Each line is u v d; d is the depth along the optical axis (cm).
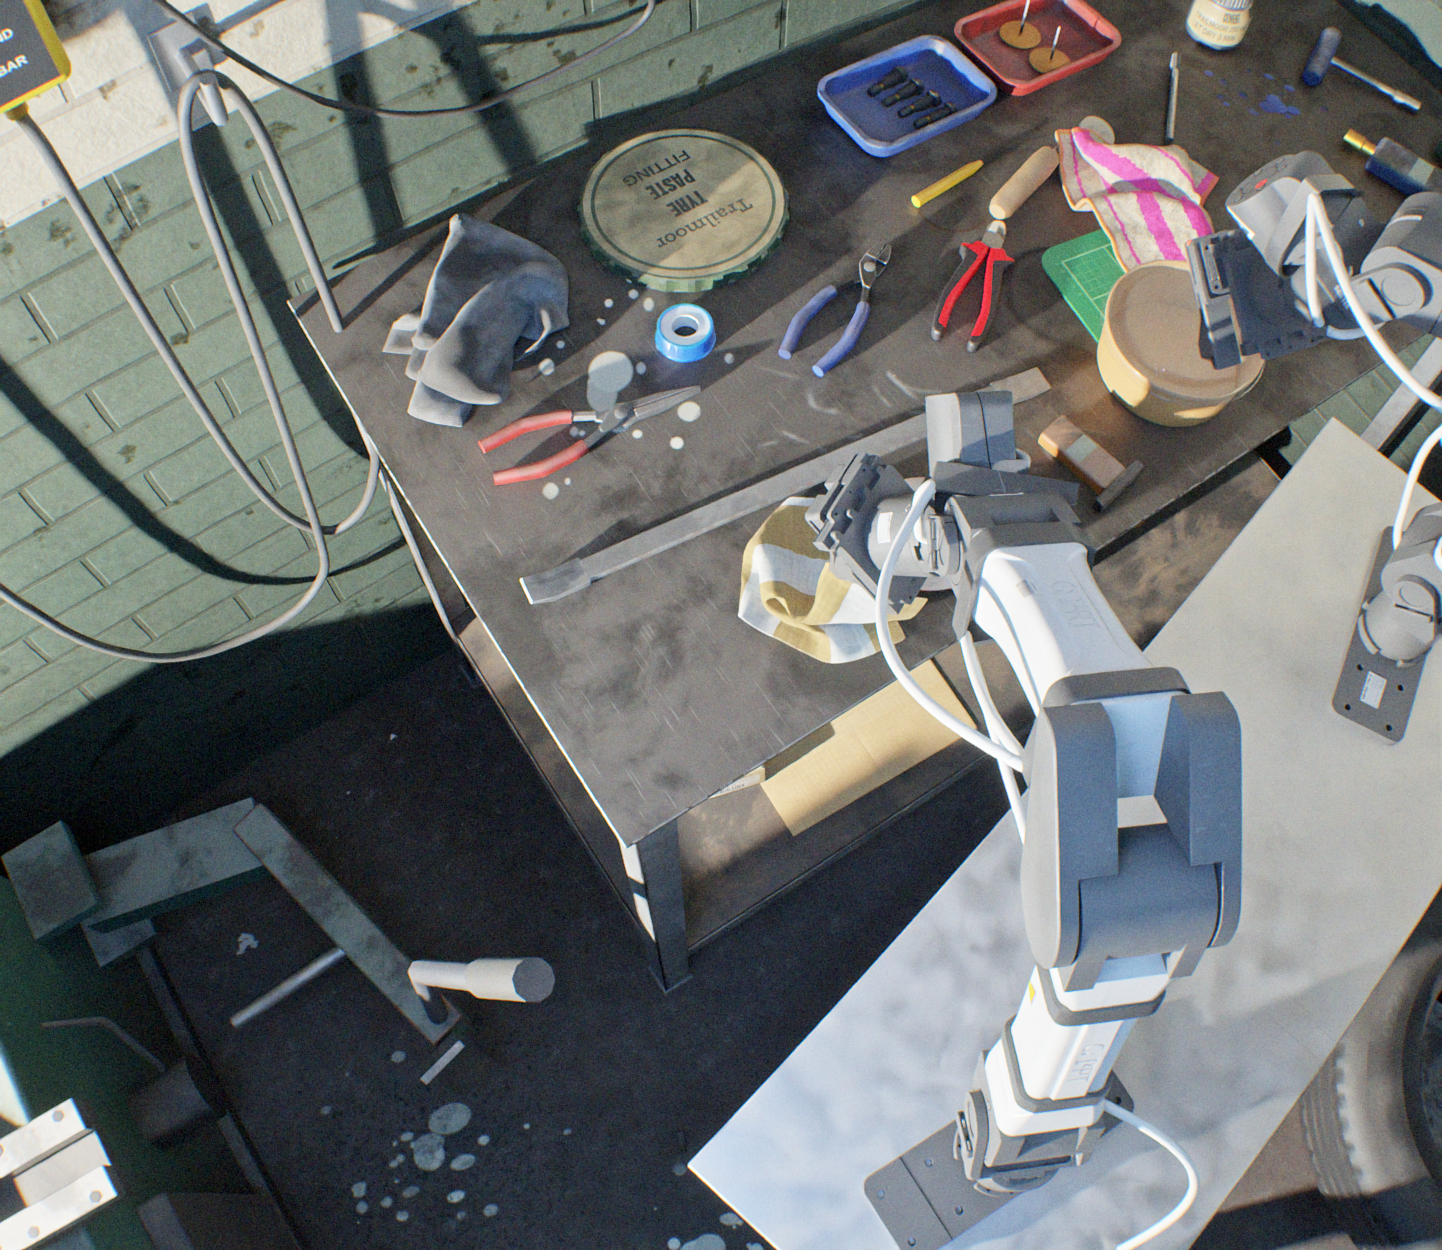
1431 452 169.5
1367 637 103.3
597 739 101.3
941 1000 93.2
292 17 95.3
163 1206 123.7
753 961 182.9
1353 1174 144.5
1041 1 134.5
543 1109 174.0
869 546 89.6
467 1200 168.7
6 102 77.4
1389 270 74.4
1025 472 80.5
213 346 120.0
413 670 200.0
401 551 170.4
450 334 108.9
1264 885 96.6
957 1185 86.8
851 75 127.9
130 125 94.3
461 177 121.5
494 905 185.6
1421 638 96.8
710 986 181.4
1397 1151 141.8
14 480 117.2
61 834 146.8
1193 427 113.8
